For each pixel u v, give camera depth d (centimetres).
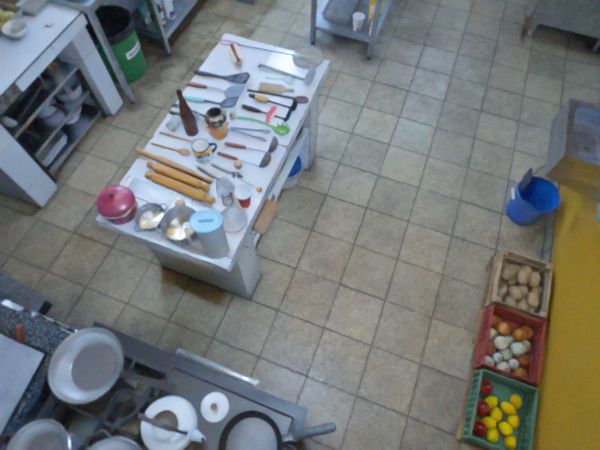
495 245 280.2
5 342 160.4
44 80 278.9
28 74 242.7
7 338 160.9
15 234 282.7
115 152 314.9
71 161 310.9
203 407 150.5
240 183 203.4
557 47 370.7
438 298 263.1
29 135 273.5
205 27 380.7
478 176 305.9
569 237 250.4
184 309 259.2
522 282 251.2
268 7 394.2
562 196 279.7
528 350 238.0
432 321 256.3
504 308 239.4
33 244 279.3
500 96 342.8
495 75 353.9
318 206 293.7
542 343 230.6
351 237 282.6
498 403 229.1
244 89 232.1
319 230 284.9
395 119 330.7
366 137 322.3
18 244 279.4
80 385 155.2
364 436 226.8
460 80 350.9
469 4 397.8
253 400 151.5
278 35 375.9
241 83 231.2
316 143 302.3
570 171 215.7
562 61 362.4
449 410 233.0
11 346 159.7
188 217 194.2
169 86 346.4
